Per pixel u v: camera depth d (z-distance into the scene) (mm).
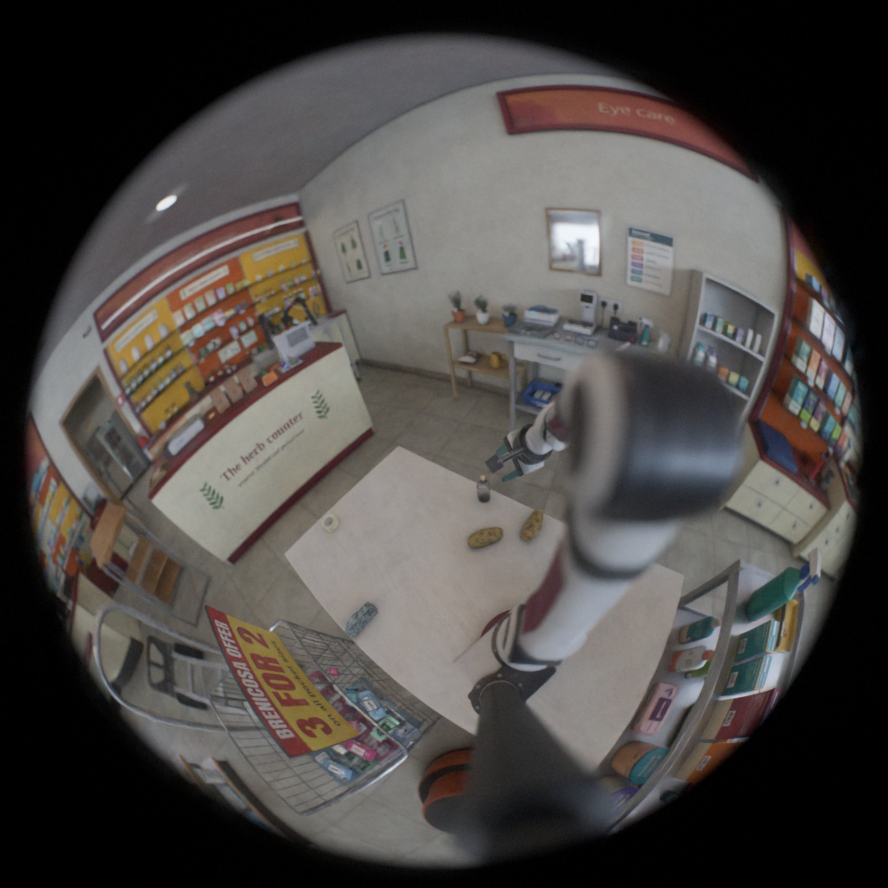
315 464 1928
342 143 1066
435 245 1781
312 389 1691
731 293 622
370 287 2569
